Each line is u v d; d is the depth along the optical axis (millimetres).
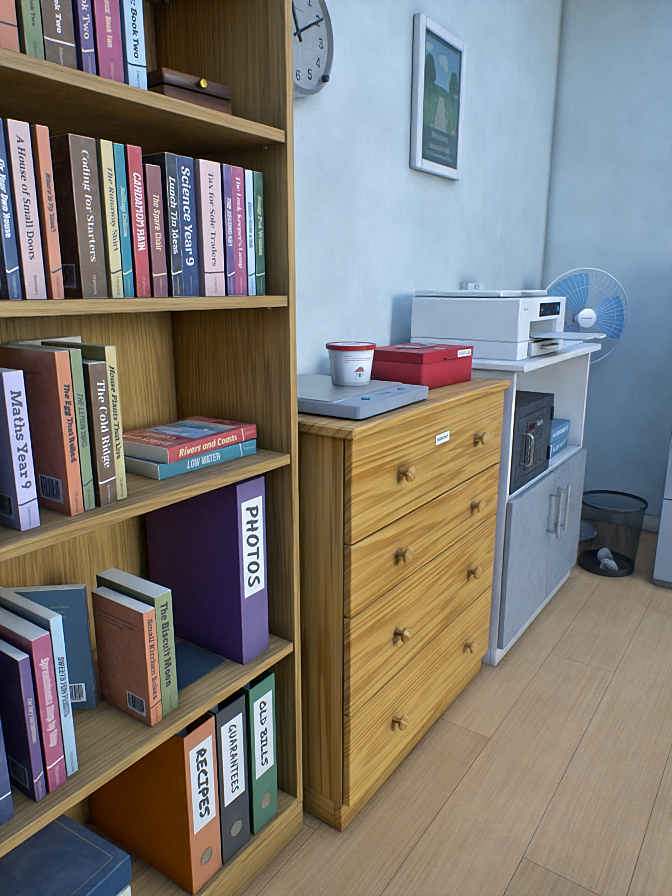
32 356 844
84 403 864
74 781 921
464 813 1438
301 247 1647
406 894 1247
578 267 3056
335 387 1404
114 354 893
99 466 889
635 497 2682
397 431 1305
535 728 1714
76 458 860
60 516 867
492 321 1847
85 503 886
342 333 1847
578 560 2718
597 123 2894
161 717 1048
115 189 858
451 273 2355
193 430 1148
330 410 1240
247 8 1057
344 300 1832
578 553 2834
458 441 1557
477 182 2428
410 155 2008
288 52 1037
